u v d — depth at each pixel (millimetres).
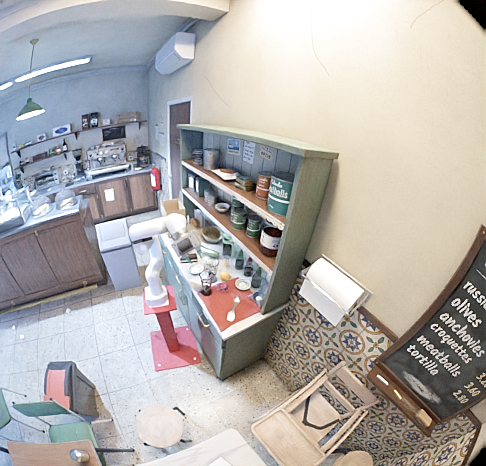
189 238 901
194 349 1685
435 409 300
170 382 1394
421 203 441
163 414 860
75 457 301
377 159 541
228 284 1205
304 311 1064
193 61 1365
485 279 233
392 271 582
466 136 227
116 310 1942
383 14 219
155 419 822
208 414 1190
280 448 538
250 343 1235
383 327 623
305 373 1152
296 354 1205
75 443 399
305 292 833
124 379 1333
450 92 209
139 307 2026
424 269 464
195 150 1566
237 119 1137
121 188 3254
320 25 450
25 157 2258
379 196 576
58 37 727
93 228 2322
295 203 689
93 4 387
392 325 594
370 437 622
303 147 563
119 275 2057
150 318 1929
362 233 674
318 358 1020
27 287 1559
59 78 1874
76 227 1691
